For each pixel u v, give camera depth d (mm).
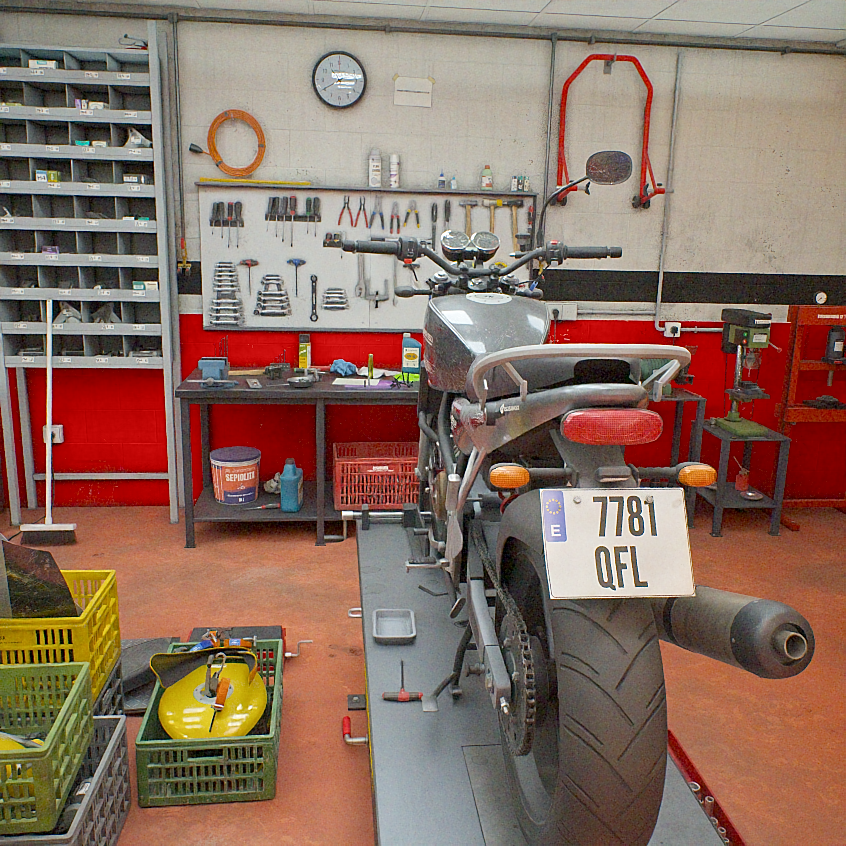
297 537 4614
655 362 4822
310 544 4519
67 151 4267
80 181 4437
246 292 4795
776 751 2821
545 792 1485
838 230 5111
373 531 3135
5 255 4350
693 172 4933
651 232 4989
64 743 2040
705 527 4943
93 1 4365
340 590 3964
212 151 4559
